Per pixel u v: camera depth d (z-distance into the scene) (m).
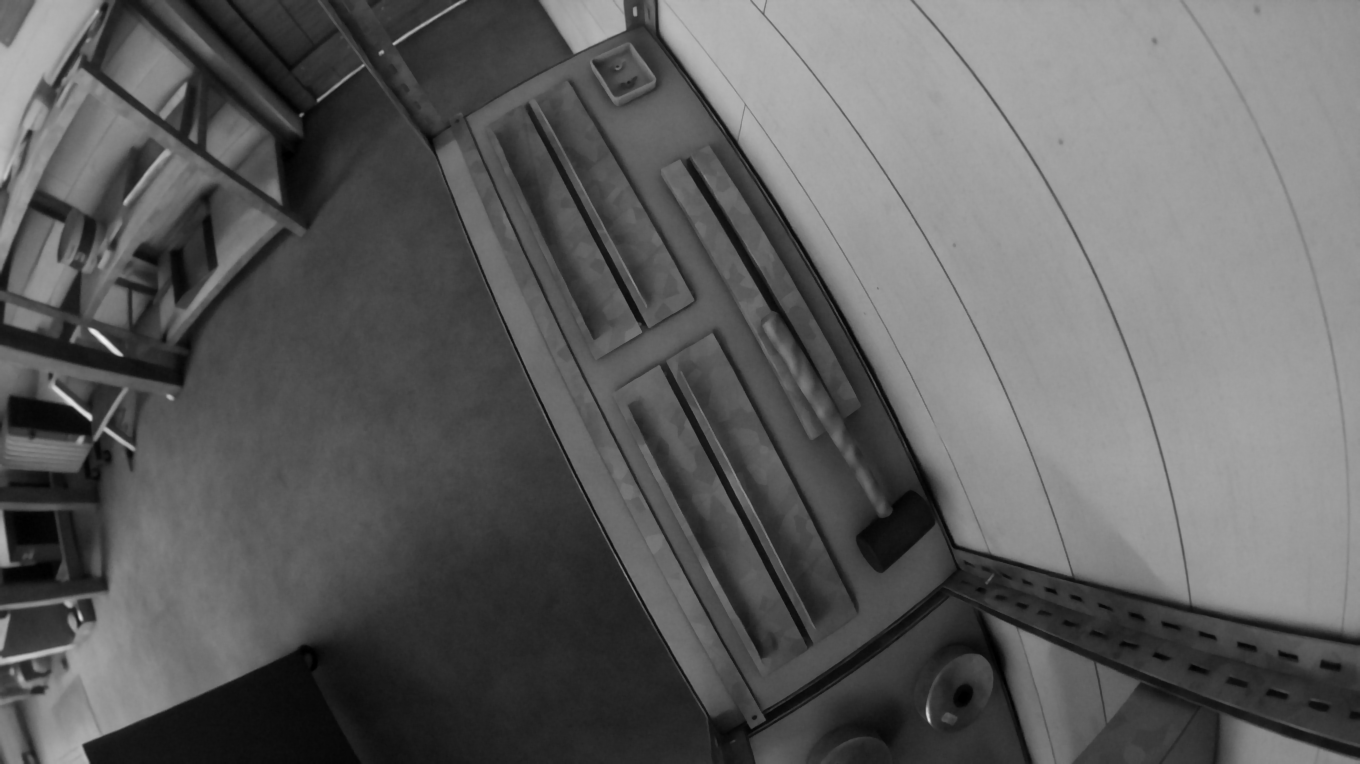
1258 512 0.128
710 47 0.535
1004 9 0.182
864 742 0.488
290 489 1.100
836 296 0.590
